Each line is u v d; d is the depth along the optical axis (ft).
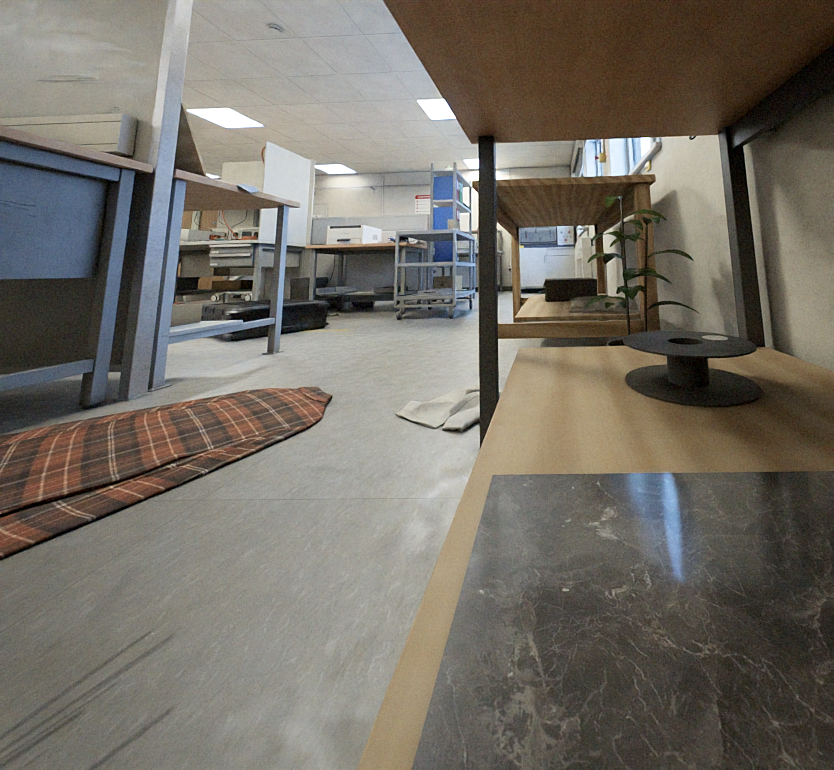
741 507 0.869
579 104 2.379
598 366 2.187
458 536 0.812
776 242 2.582
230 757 0.980
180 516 1.983
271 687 1.144
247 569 1.610
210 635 1.317
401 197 24.055
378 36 10.405
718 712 0.472
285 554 1.691
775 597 0.633
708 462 1.089
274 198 6.159
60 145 3.462
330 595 1.468
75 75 4.530
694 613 0.608
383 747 0.454
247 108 14.608
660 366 2.116
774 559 0.714
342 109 14.925
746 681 0.507
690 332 2.099
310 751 0.988
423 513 1.953
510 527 0.823
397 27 10.050
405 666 0.546
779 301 2.569
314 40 10.507
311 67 11.862
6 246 3.247
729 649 0.549
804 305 2.318
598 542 0.771
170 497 2.159
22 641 1.313
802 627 0.579
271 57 11.263
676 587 0.658
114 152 4.212
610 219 7.012
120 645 1.289
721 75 2.063
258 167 14.425
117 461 2.558
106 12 4.640
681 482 0.977
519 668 0.531
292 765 0.960
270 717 1.066
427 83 13.062
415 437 2.860
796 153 2.347
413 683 0.524
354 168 23.242
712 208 3.566
